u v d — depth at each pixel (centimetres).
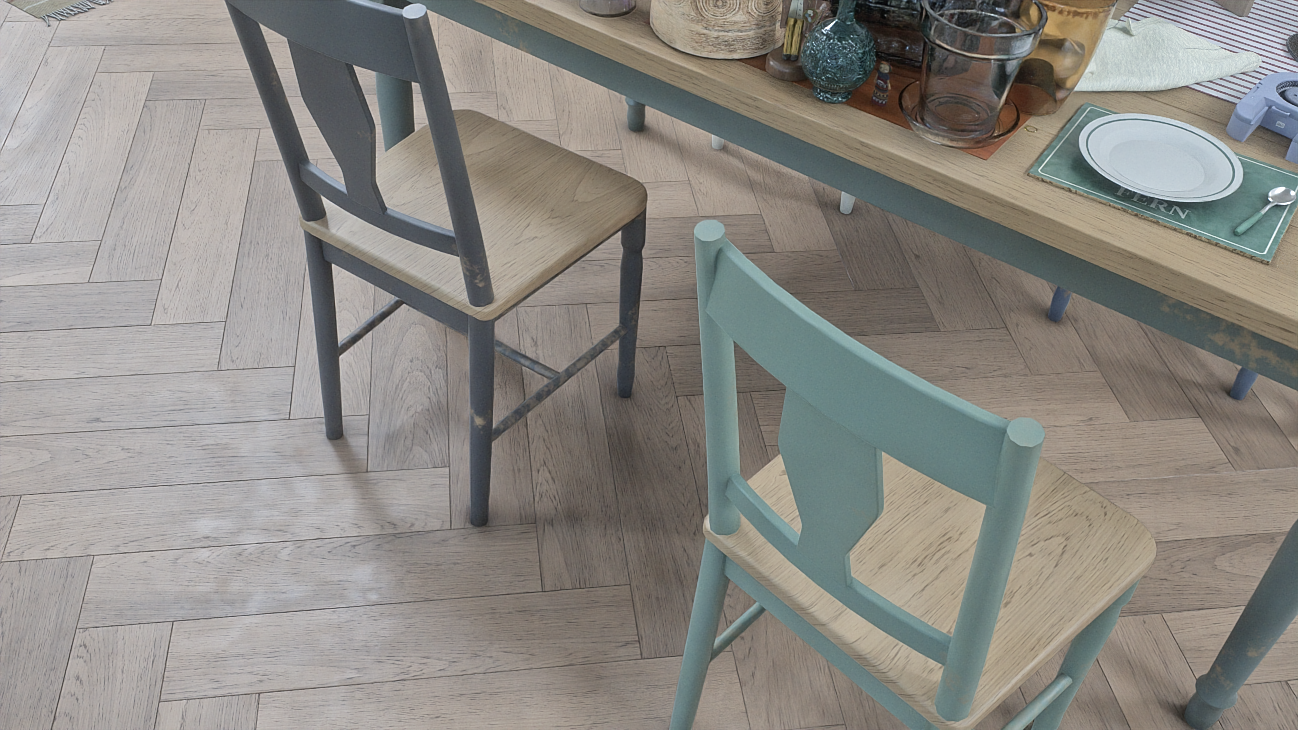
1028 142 153.9
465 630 184.6
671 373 229.2
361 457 209.6
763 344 106.6
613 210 189.1
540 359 230.2
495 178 193.9
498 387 224.1
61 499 199.4
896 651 131.5
